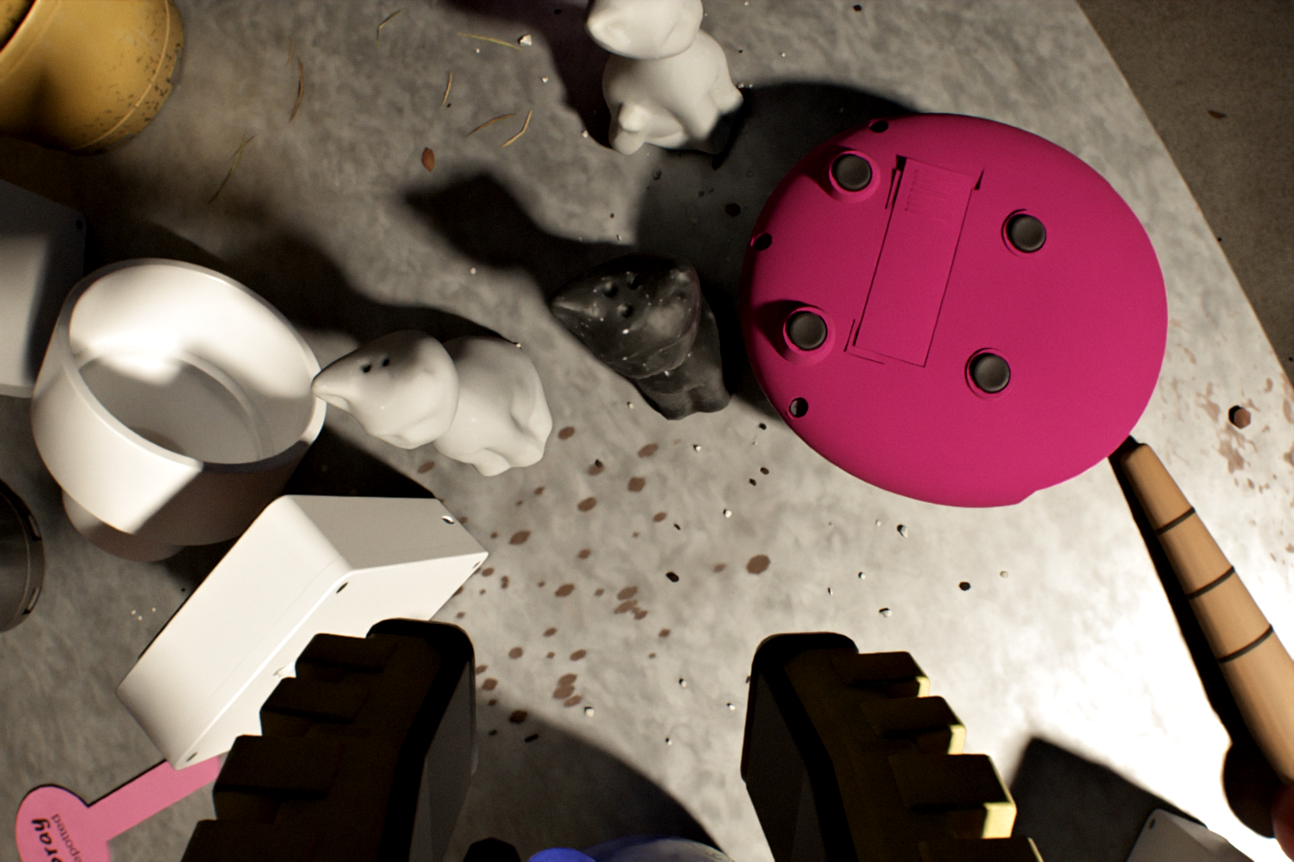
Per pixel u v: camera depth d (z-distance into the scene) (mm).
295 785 90
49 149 399
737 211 372
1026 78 363
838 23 374
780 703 115
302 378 367
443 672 117
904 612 353
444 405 282
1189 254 349
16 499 401
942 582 352
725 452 366
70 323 303
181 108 410
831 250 294
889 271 289
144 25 375
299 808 88
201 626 254
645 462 370
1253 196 1163
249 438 381
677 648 363
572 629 368
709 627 362
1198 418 344
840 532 359
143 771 387
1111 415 282
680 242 375
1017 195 285
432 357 268
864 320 289
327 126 399
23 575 384
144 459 294
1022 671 346
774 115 374
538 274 381
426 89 394
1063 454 284
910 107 368
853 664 120
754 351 308
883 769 100
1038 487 289
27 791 395
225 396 385
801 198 302
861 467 299
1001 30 365
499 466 367
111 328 353
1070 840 338
